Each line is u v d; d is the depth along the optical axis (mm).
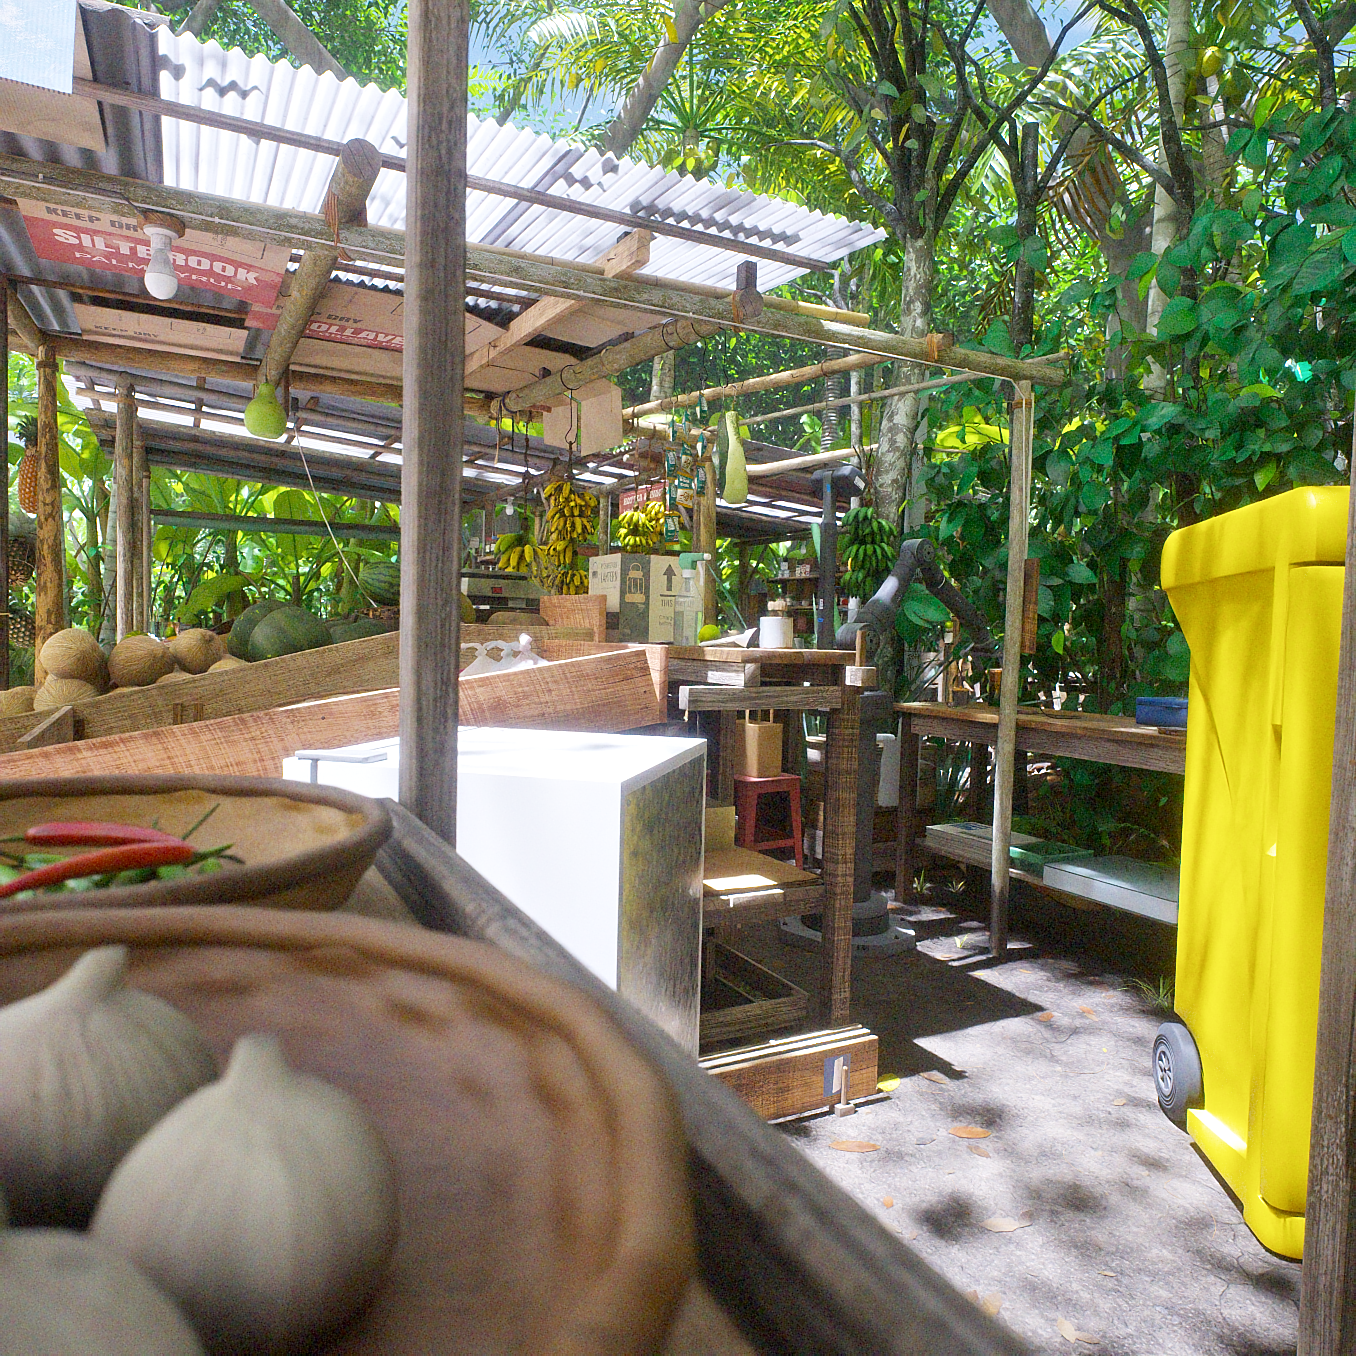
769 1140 201
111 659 2228
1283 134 4804
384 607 2960
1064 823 5084
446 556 562
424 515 555
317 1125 167
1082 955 3141
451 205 553
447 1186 205
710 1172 197
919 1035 2473
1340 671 1057
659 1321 115
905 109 4368
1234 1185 1738
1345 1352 1066
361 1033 248
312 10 13214
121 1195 159
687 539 14108
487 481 7344
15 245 2797
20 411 7539
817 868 4227
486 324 3122
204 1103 168
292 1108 168
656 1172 141
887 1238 169
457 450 562
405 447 571
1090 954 3148
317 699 2143
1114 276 3525
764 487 7902
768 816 4607
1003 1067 2300
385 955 251
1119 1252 1612
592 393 3990
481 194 2236
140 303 3377
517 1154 199
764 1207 181
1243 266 5511
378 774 1174
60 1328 113
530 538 4697
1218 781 1948
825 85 11607
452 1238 190
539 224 2405
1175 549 2137
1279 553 1649
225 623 2909
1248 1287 1532
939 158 4852
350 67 13544
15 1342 109
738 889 2093
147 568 7952
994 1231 1657
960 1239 1635
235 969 261
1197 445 3541
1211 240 3650
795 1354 170
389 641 2353
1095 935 3361
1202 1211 1735
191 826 487
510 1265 175
